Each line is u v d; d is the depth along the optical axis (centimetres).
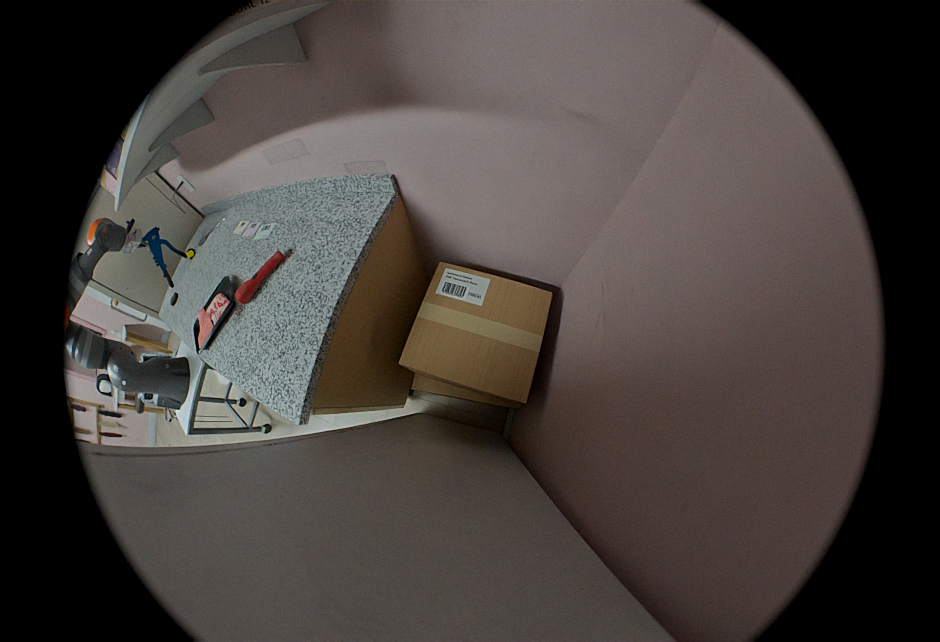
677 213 19.9
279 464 18.3
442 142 35.1
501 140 32.6
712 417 12.5
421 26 11.7
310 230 46.8
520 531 20.8
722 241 13.0
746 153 6.7
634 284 30.5
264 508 10.7
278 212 49.8
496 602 9.4
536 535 20.1
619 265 36.3
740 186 9.1
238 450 15.7
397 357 83.5
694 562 7.2
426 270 90.8
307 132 30.8
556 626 6.9
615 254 38.3
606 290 40.5
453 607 8.5
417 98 25.6
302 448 25.2
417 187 48.6
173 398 44.8
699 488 11.0
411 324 90.3
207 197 46.4
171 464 6.3
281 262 44.6
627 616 6.3
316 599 5.6
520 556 15.7
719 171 11.2
